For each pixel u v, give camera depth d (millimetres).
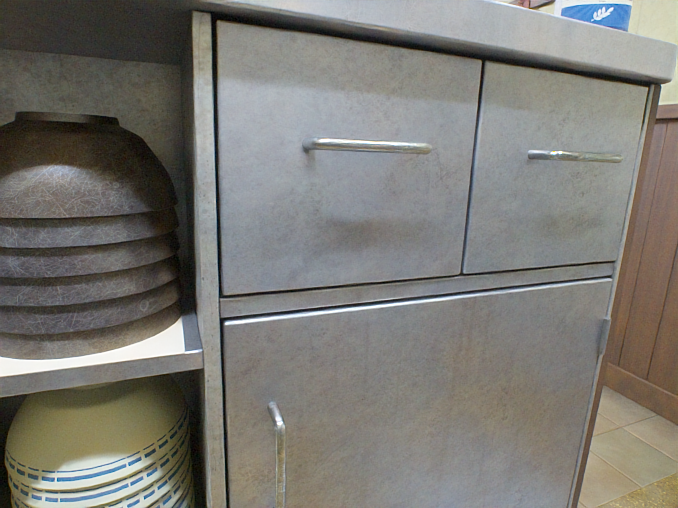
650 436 1298
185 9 299
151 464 414
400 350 436
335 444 431
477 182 425
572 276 517
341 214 376
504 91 412
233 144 327
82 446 377
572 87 444
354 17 321
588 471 1143
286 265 367
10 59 446
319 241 373
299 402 403
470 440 508
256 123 330
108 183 330
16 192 303
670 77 471
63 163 316
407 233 407
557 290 506
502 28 372
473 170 423
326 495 442
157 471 418
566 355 541
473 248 442
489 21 366
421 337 442
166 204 380
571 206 483
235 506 403
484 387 496
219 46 308
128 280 352
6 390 309
